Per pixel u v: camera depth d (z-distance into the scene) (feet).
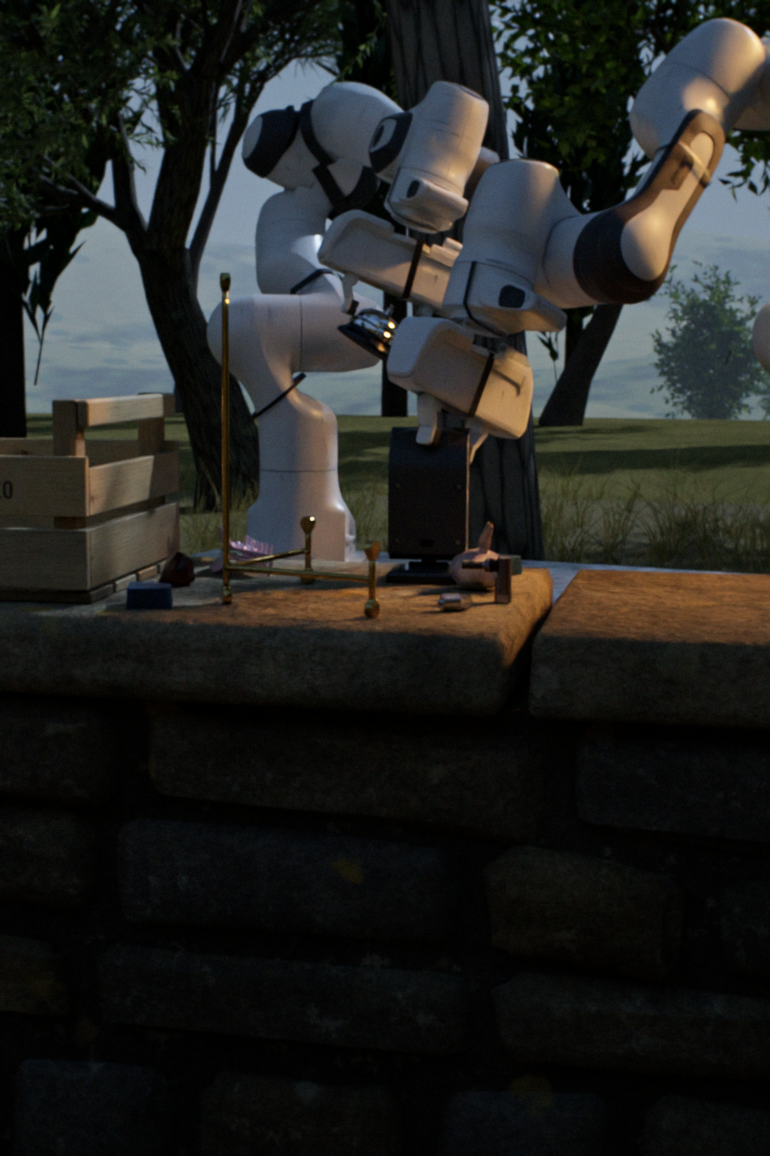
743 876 4.656
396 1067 4.948
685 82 5.797
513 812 4.707
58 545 4.981
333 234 6.516
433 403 5.425
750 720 4.438
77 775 4.891
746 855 4.646
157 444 5.790
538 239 5.527
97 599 5.075
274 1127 4.929
